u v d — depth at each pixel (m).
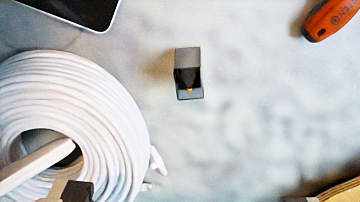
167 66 0.393
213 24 0.372
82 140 0.372
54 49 0.390
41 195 0.409
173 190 0.466
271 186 0.458
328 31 0.344
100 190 0.399
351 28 0.367
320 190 0.459
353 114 0.410
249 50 0.382
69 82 0.348
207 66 0.392
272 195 0.465
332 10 0.335
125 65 0.395
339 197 0.408
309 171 0.447
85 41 0.384
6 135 0.369
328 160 0.439
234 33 0.375
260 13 0.365
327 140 0.426
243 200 0.470
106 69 0.398
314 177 0.450
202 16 0.369
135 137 0.373
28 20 0.376
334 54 0.380
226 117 0.418
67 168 0.434
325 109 0.409
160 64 0.393
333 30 0.343
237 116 0.417
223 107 0.412
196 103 0.411
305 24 0.351
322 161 0.439
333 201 0.411
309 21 0.348
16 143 0.410
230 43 0.380
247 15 0.366
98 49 0.388
